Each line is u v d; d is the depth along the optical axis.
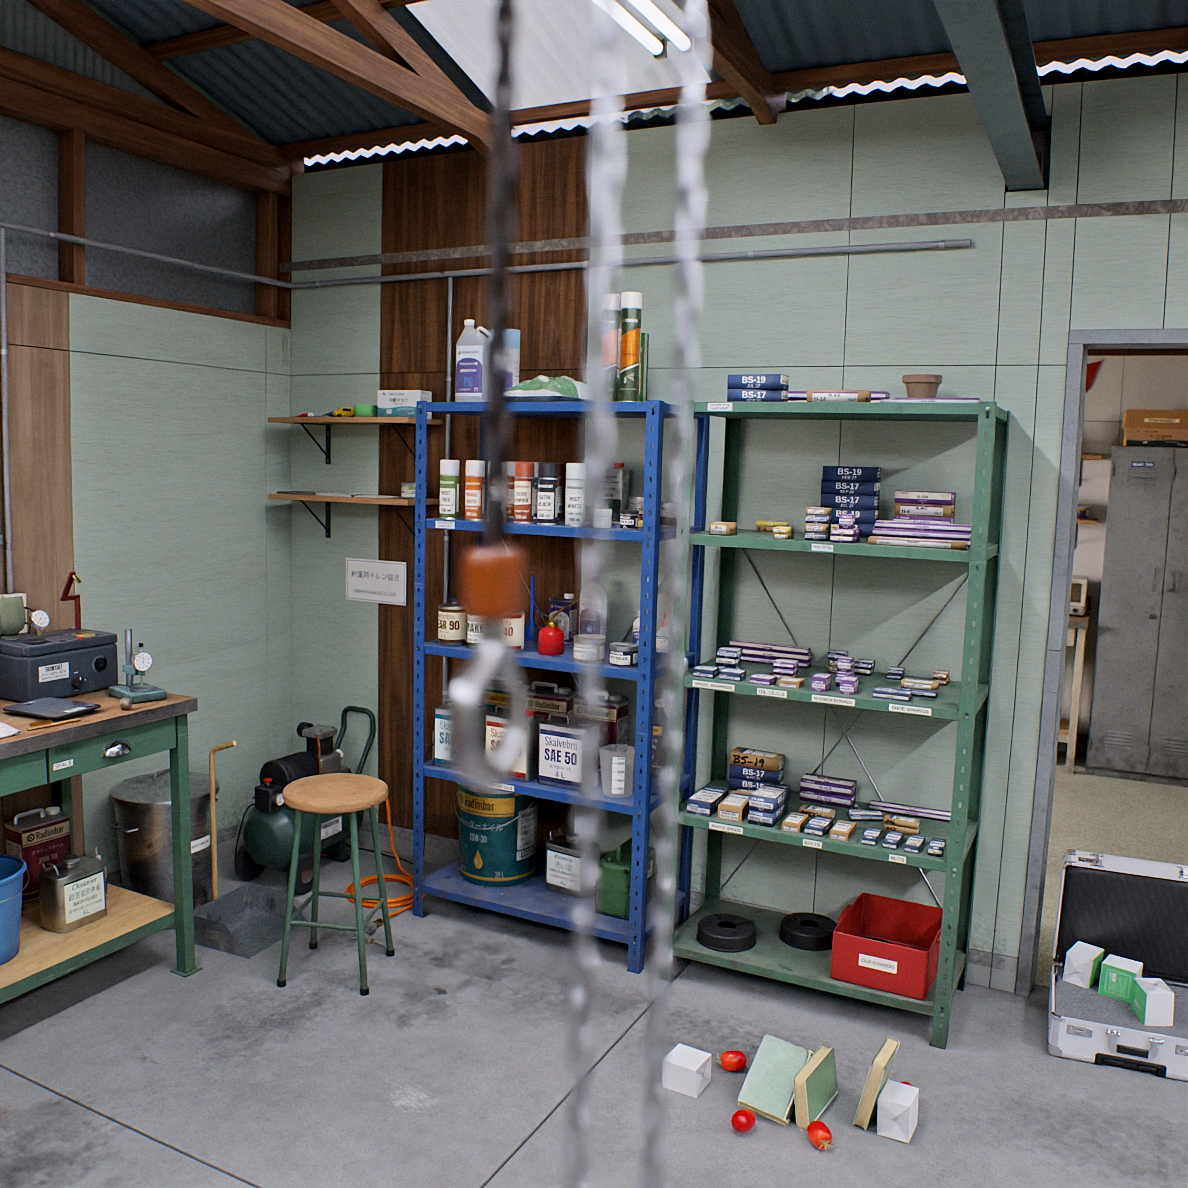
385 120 3.969
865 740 3.405
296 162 4.289
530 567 3.908
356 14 3.097
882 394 3.131
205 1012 3.024
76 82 3.351
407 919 3.709
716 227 3.470
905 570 3.299
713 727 3.583
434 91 3.448
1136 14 2.802
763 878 3.607
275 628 4.378
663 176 3.537
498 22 0.565
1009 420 3.100
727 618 3.563
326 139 4.106
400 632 4.203
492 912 3.791
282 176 4.198
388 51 3.263
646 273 3.597
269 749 4.398
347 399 4.217
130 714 2.951
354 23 3.142
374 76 3.173
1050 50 2.936
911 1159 2.446
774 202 3.377
